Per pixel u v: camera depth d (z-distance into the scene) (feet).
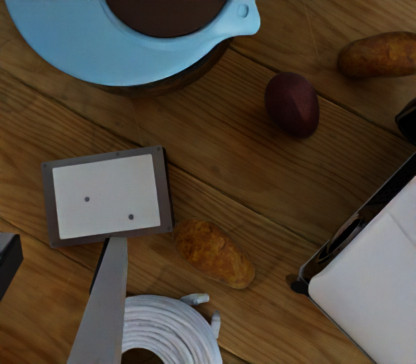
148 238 1.967
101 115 2.014
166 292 1.948
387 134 1.929
